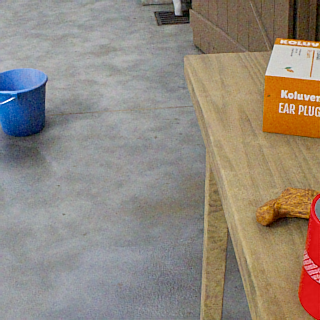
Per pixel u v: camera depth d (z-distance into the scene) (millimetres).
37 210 2313
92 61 3444
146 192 2327
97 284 1943
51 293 1934
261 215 633
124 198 2311
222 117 860
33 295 1936
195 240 2061
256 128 824
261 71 975
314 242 503
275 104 786
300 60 799
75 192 2382
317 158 746
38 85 2677
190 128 2692
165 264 1981
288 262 598
